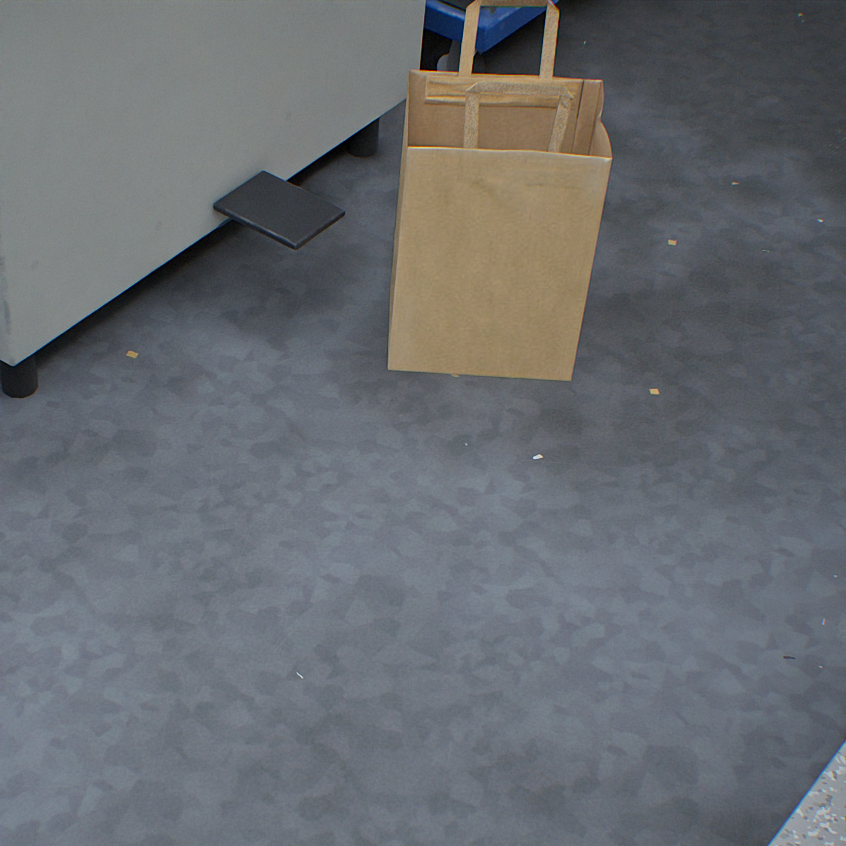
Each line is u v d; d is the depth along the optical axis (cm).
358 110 259.9
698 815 188.0
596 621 207.6
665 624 207.5
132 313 247.1
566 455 228.1
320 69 246.5
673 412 234.7
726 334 246.8
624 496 222.9
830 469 227.4
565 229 221.6
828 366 242.3
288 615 207.1
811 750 194.6
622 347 244.2
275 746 193.3
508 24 278.2
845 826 77.1
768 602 210.4
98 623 205.6
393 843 184.5
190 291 251.0
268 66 235.9
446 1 278.4
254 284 252.5
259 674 200.6
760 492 224.0
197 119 228.7
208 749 192.8
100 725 194.8
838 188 273.3
